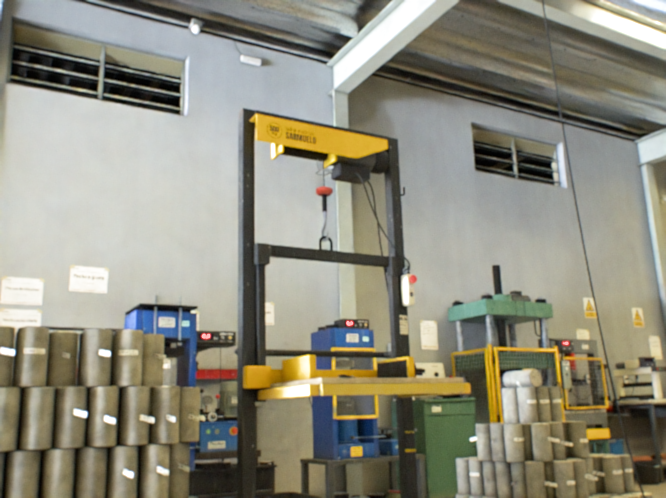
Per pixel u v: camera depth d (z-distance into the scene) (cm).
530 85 783.4
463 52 725.5
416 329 701.2
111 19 613.0
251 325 286.0
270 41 692.9
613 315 855.4
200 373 569.8
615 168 925.0
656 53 661.7
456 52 720.9
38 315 527.4
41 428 217.8
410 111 765.0
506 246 790.9
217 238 615.6
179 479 245.2
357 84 692.1
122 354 236.8
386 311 688.0
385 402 663.3
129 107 602.6
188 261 597.3
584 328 824.2
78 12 599.2
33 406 218.4
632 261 898.0
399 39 610.6
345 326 558.5
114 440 228.6
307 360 263.4
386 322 684.9
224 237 619.2
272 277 633.9
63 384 234.3
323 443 538.0
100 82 604.5
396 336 318.3
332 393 241.0
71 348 238.6
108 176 579.3
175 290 585.6
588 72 800.4
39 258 537.3
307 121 322.8
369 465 639.2
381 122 740.6
